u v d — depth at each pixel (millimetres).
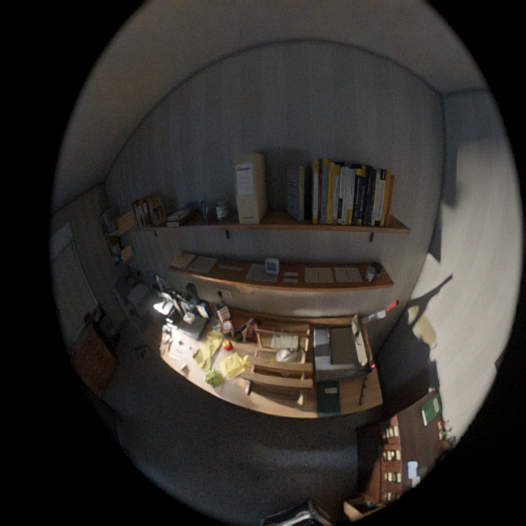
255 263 913
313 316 1101
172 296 950
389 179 472
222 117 620
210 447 499
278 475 366
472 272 252
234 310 1165
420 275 827
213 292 1158
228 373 732
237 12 175
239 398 605
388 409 693
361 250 827
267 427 852
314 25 284
